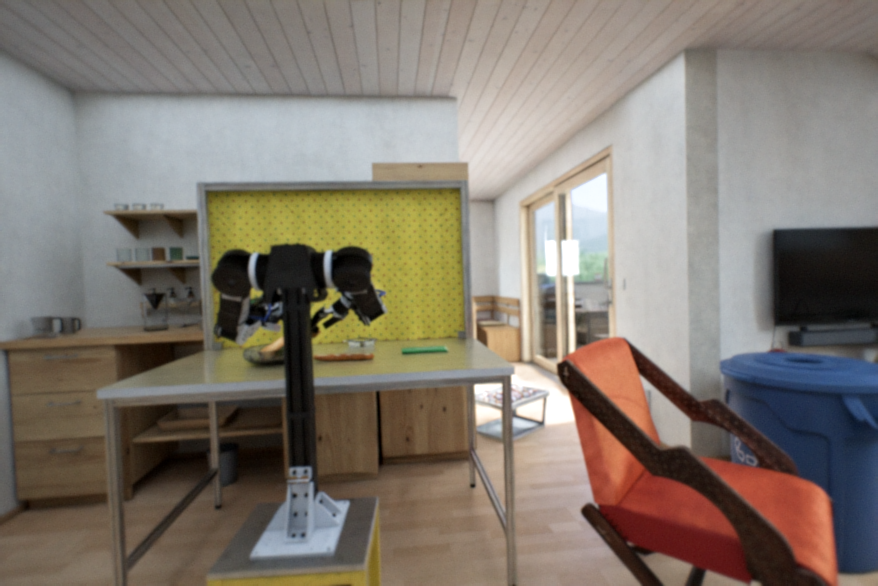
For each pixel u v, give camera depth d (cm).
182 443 285.6
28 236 235.2
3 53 224.2
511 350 572.5
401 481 243.6
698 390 251.6
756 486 133.3
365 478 245.9
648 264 286.2
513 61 252.9
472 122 349.2
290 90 281.3
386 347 206.9
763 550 103.8
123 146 277.0
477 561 172.6
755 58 250.1
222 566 102.1
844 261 251.4
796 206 255.4
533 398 309.0
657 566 166.3
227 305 117.7
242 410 281.7
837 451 155.2
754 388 171.8
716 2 204.1
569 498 218.9
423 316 235.1
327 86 276.9
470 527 196.3
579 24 217.9
